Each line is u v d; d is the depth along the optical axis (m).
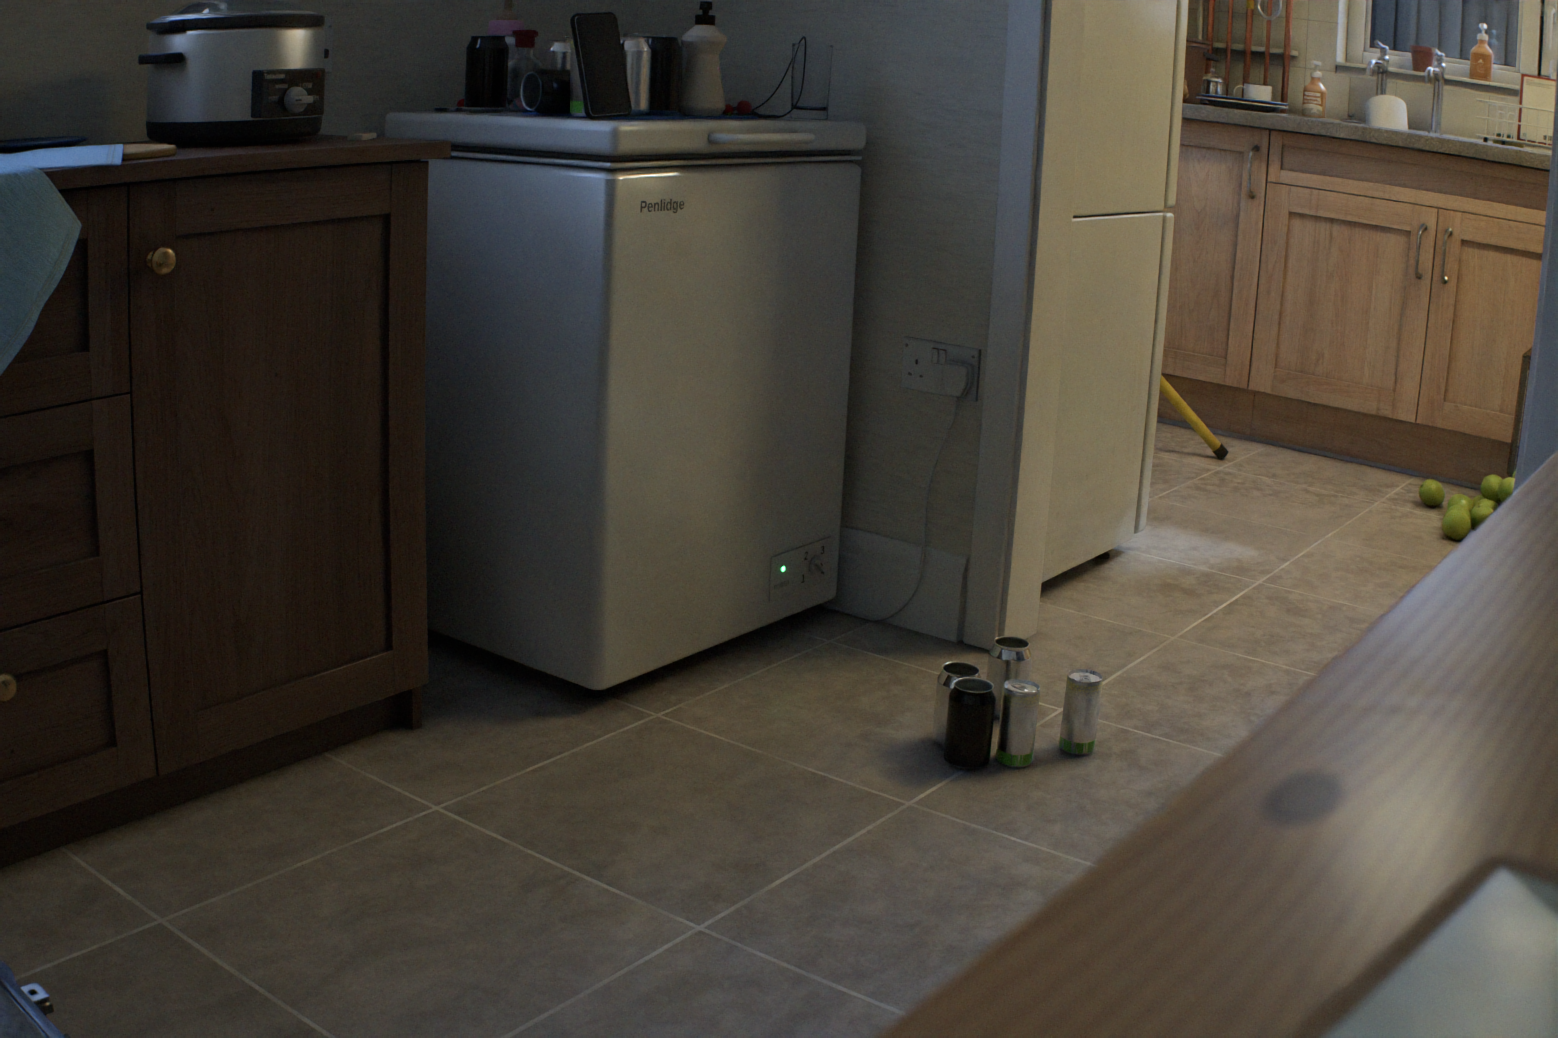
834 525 2.803
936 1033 0.233
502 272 2.336
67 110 2.047
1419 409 4.088
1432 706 0.366
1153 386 3.241
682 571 2.487
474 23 2.629
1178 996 0.244
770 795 2.167
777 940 1.802
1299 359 4.281
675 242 2.315
